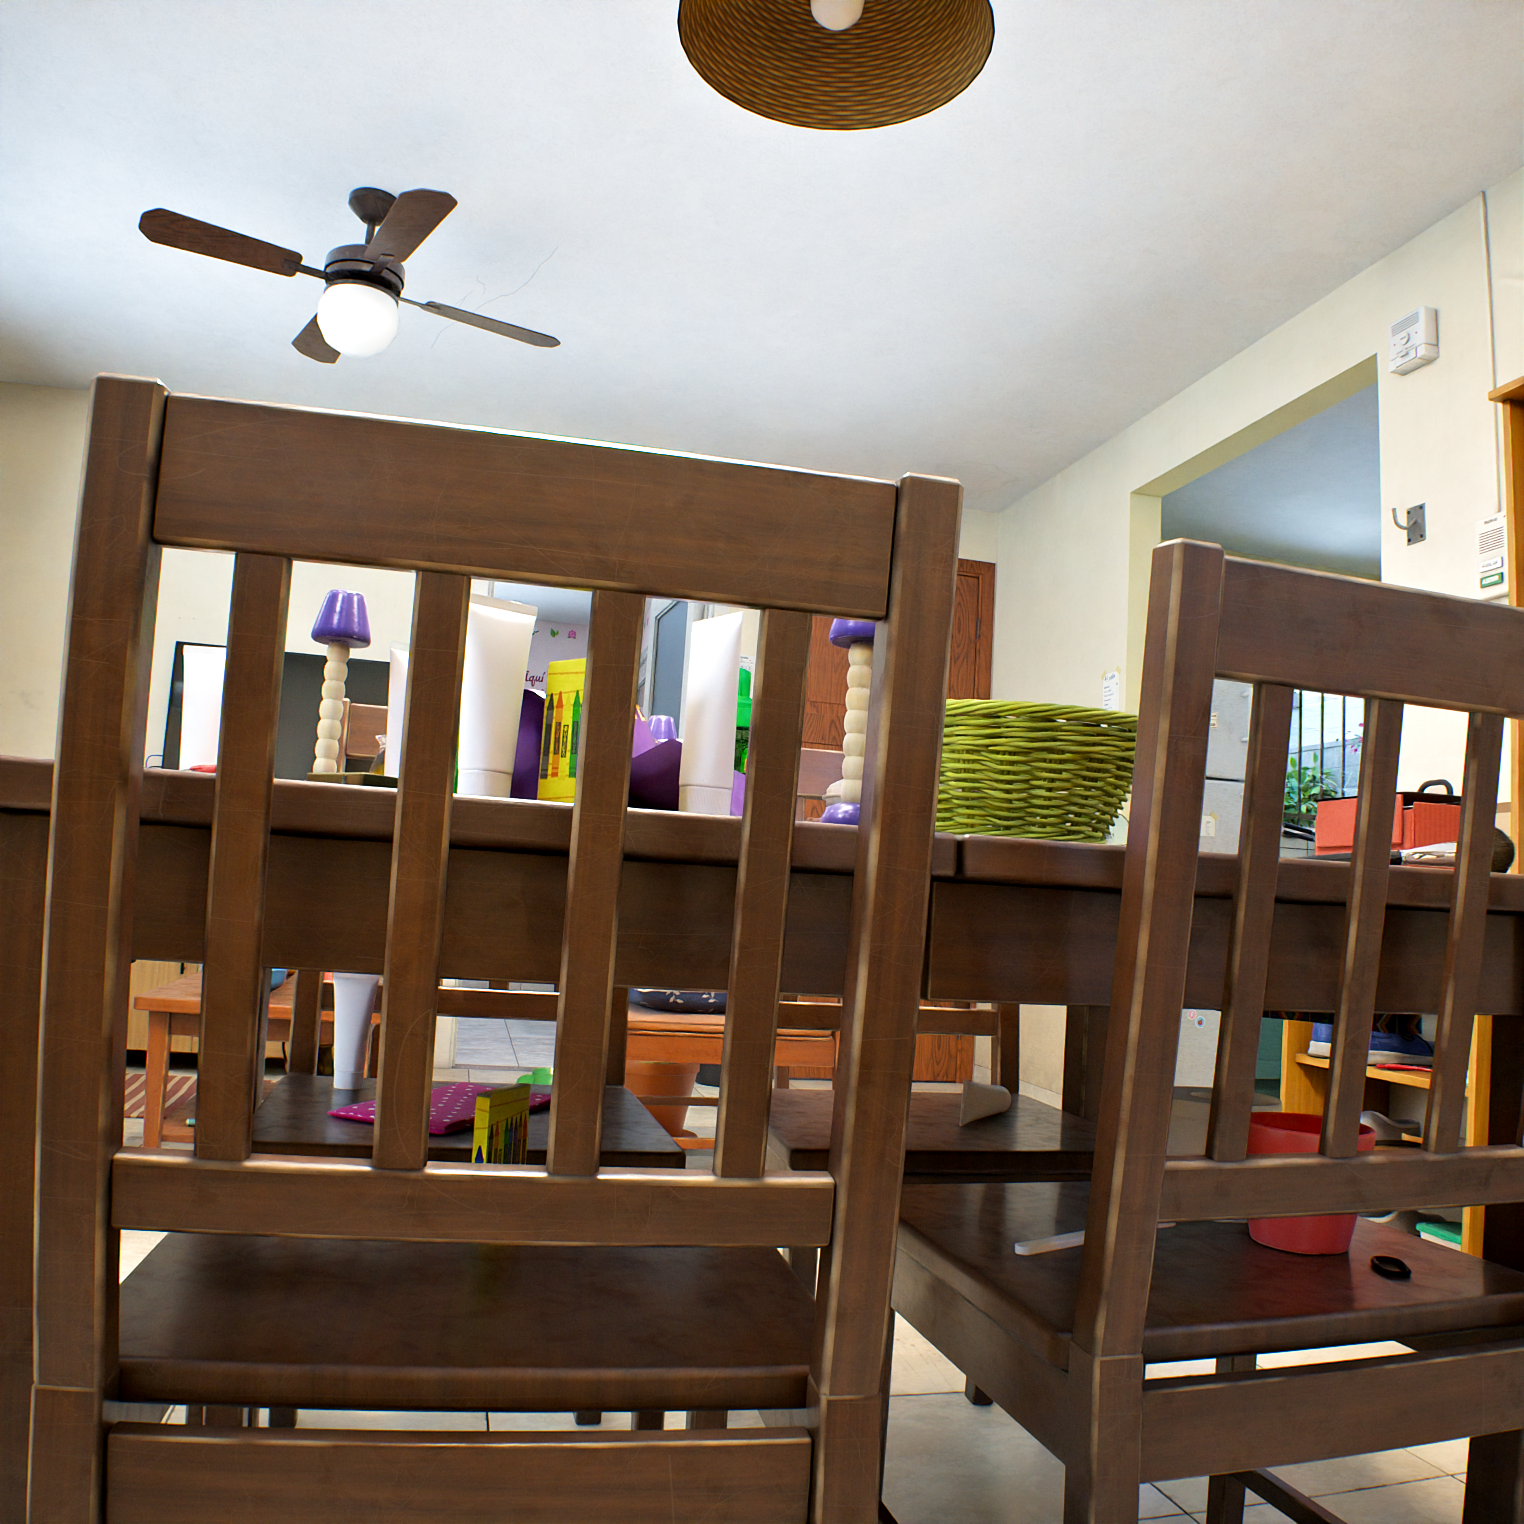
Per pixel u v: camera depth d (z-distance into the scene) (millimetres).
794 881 781
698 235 3093
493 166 2819
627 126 2641
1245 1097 716
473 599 777
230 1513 550
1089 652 4296
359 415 560
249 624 555
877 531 611
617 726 591
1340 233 2851
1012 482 4781
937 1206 1023
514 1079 4284
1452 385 2690
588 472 581
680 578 591
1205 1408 708
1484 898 759
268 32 2346
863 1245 613
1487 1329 864
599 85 2500
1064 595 4519
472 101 2569
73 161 2814
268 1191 559
